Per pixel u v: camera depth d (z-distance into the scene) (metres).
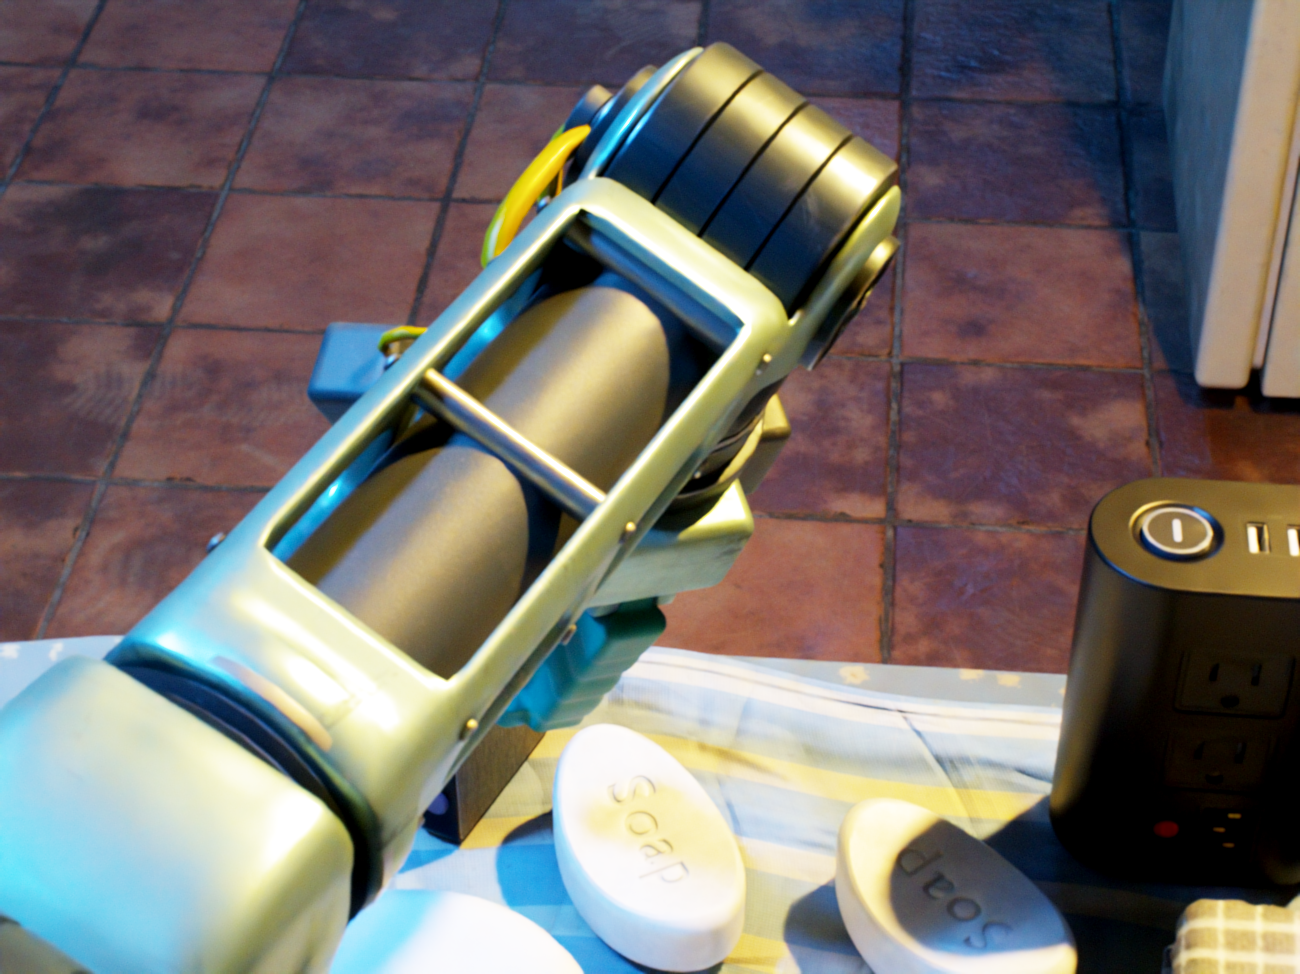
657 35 2.980
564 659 0.726
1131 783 0.785
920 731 0.870
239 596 0.463
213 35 2.996
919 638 2.169
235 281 2.601
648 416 0.541
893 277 2.589
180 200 2.720
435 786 0.493
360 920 0.614
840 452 2.368
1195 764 0.777
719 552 0.669
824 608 2.200
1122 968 0.789
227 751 0.438
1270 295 2.302
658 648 0.904
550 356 0.532
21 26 3.021
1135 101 2.847
